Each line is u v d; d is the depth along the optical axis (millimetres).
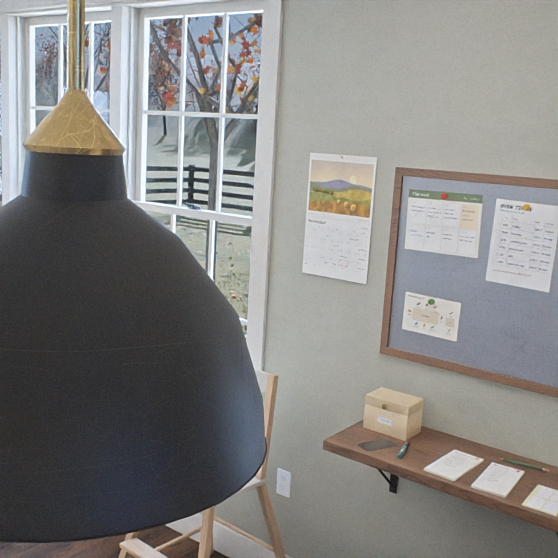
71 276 421
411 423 2640
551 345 2441
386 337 2805
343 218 2879
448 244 2619
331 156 2882
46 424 391
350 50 2782
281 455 3214
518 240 2467
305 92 2925
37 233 436
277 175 3055
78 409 396
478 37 2483
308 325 3047
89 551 3442
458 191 2575
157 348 421
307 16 2879
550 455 2498
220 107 3330
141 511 406
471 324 2603
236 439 455
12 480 386
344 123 2834
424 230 2669
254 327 3200
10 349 397
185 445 422
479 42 2483
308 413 3099
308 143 2944
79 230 441
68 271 422
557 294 2411
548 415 2486
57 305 411
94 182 461
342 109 2832
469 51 2507
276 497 3260
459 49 2527
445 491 2328
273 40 2968
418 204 2672
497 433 2603
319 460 3092
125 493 401
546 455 2506
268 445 2974
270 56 2985
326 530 3112
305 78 2918
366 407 2708
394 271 2760
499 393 2582
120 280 430
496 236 2511
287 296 3095
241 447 461
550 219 2396
